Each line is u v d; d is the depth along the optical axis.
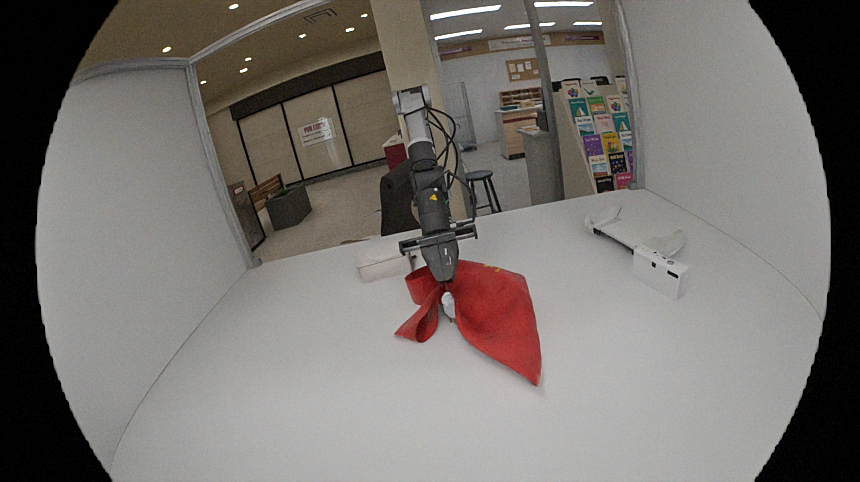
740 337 0.348
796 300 0.326
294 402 0.476
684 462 0.236
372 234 3.874
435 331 0.587
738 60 0.387
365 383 0.497
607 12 2.016
